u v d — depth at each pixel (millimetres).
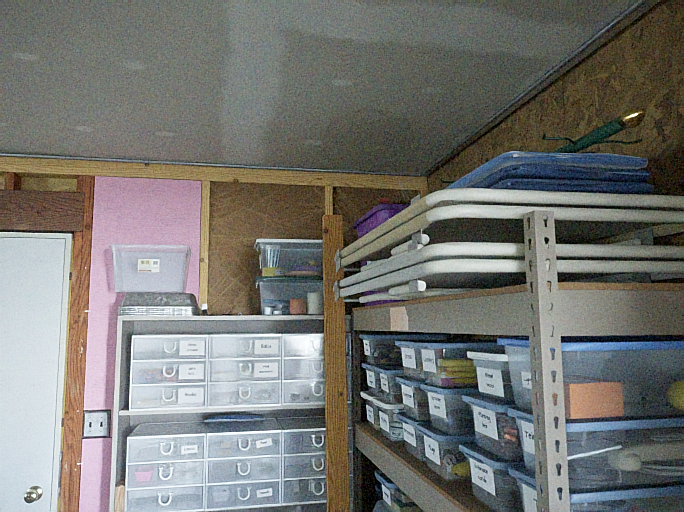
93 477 2438
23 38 1504
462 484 1434
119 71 1703
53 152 2489
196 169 2691
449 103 1969
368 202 2862
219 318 2333
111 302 2540
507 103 1972
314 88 1836
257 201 2747
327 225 2455
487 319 1160
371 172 2800
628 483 1004
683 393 1028
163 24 1439
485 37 1516
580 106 1652
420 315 1567
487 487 1238
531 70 1717
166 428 2350
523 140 1971
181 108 1996
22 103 1941
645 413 1044
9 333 2438
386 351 2216
